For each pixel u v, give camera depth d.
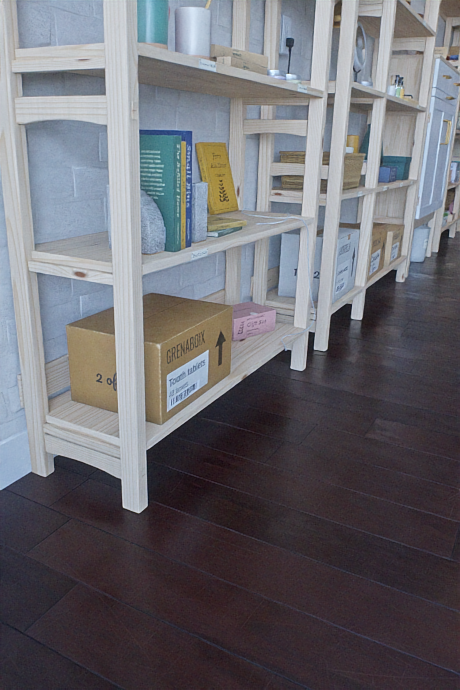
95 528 1.099
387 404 1.666
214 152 1.675
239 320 1.683
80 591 0.944
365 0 2.071
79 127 1.220
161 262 1.045
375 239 2.467
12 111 0.994
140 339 1.031
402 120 3.036
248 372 1.492
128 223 0.944
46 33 1.091
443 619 0.909
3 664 0.805
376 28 2.605
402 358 2.029
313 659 0.832
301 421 1.549
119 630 0.871
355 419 1.569
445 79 3.107
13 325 1.163
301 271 1.779
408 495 1.235
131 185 0.925
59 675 0.792
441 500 1.220
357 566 1.021
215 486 1.246
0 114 1.005
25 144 1.033
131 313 0.998
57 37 1.117
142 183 1.099
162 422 1.184
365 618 0.908
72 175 1.230
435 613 0.920
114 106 0.890
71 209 1.245
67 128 1.191
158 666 0.812
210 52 1.202
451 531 1.121
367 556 1.047
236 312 1.734
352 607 0.929
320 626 0.890
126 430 1.088
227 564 1.017
